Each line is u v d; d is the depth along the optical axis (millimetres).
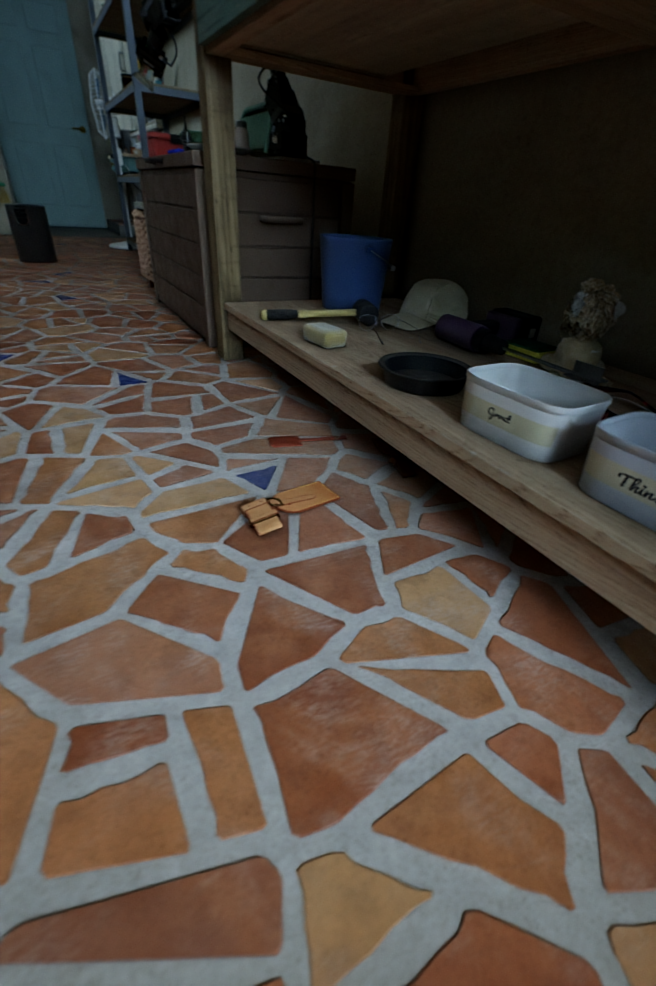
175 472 896
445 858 391
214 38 1029
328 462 973
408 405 777
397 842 399
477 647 584
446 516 828
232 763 445
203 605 612
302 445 1030
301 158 1520
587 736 493
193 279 1620
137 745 453
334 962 333
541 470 608
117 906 351
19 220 2877
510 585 686
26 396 1165
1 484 823
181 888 362
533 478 588
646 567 465
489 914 362
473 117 1268
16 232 2935
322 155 1926
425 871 383
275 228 1529
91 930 339
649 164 941
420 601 644
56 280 2547
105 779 427
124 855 378
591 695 534
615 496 529
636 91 932
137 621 584
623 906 372
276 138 1480
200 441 1017
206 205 1400
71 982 317
